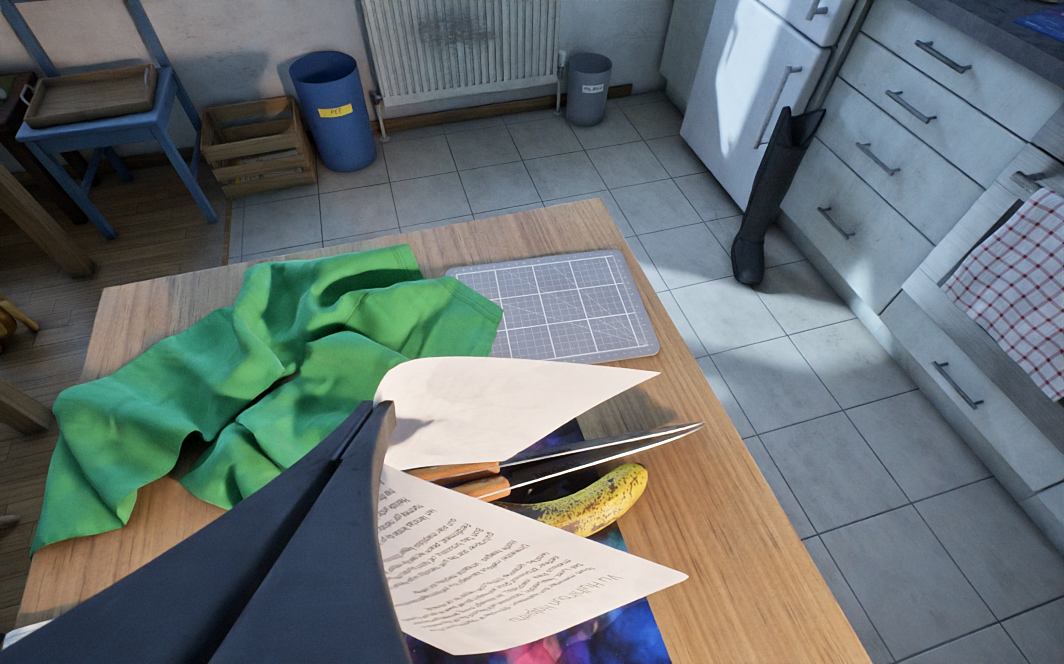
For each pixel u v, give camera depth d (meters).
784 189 1.720
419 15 2.038
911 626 1.241
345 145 2.170
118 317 0.626
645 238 2.042
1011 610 1.264
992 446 1.456
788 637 0.432
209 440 0.524
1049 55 1.061
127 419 0.509
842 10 1.471
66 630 0.077
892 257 1.557
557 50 2.298
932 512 1.406
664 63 2.528
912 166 1.434
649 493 0.504
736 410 1.587
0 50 1.832
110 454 0.507
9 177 1.595
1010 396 1.296
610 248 0.707
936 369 1.499
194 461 0.518
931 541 1.360
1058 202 1.065
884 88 1.463
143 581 0.088
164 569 0.090
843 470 1.475
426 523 0.191
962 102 1.276
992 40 1.152
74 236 2.013
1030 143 1.140
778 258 1.983
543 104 2.581
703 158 2.261
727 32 1.934
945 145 1.337
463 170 2.291
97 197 2.154
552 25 2.213
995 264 1.203
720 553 0.471
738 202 2.093
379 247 0.704
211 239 2.012
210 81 2.095
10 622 1.226
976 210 1.277
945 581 1.302
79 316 1.777
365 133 2.201
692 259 1.975
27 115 1.651
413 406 0.233
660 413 0.556
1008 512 1.408
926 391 1.618
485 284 0.660
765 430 1.547
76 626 0.078
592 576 0.216
